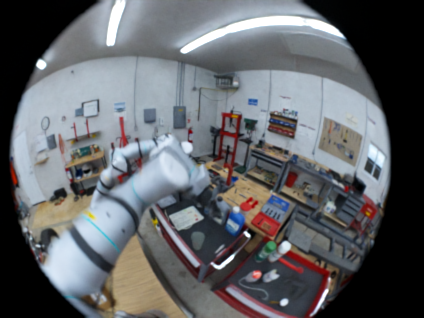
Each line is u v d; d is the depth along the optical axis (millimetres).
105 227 131
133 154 662
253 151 2686
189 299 675
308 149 2051
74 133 1523
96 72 1326
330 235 523
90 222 117
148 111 2467
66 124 1299
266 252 468
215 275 979
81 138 1689
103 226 129
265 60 1721
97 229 117
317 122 1699
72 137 1510
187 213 929
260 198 1258
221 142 3841
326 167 1702
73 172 1713
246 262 540
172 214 910
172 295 636
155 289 426
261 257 499
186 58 2237
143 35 997
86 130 1724
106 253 104
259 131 3029
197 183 355
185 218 884
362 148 723
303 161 2057
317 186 1959
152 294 384
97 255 85
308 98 1687
